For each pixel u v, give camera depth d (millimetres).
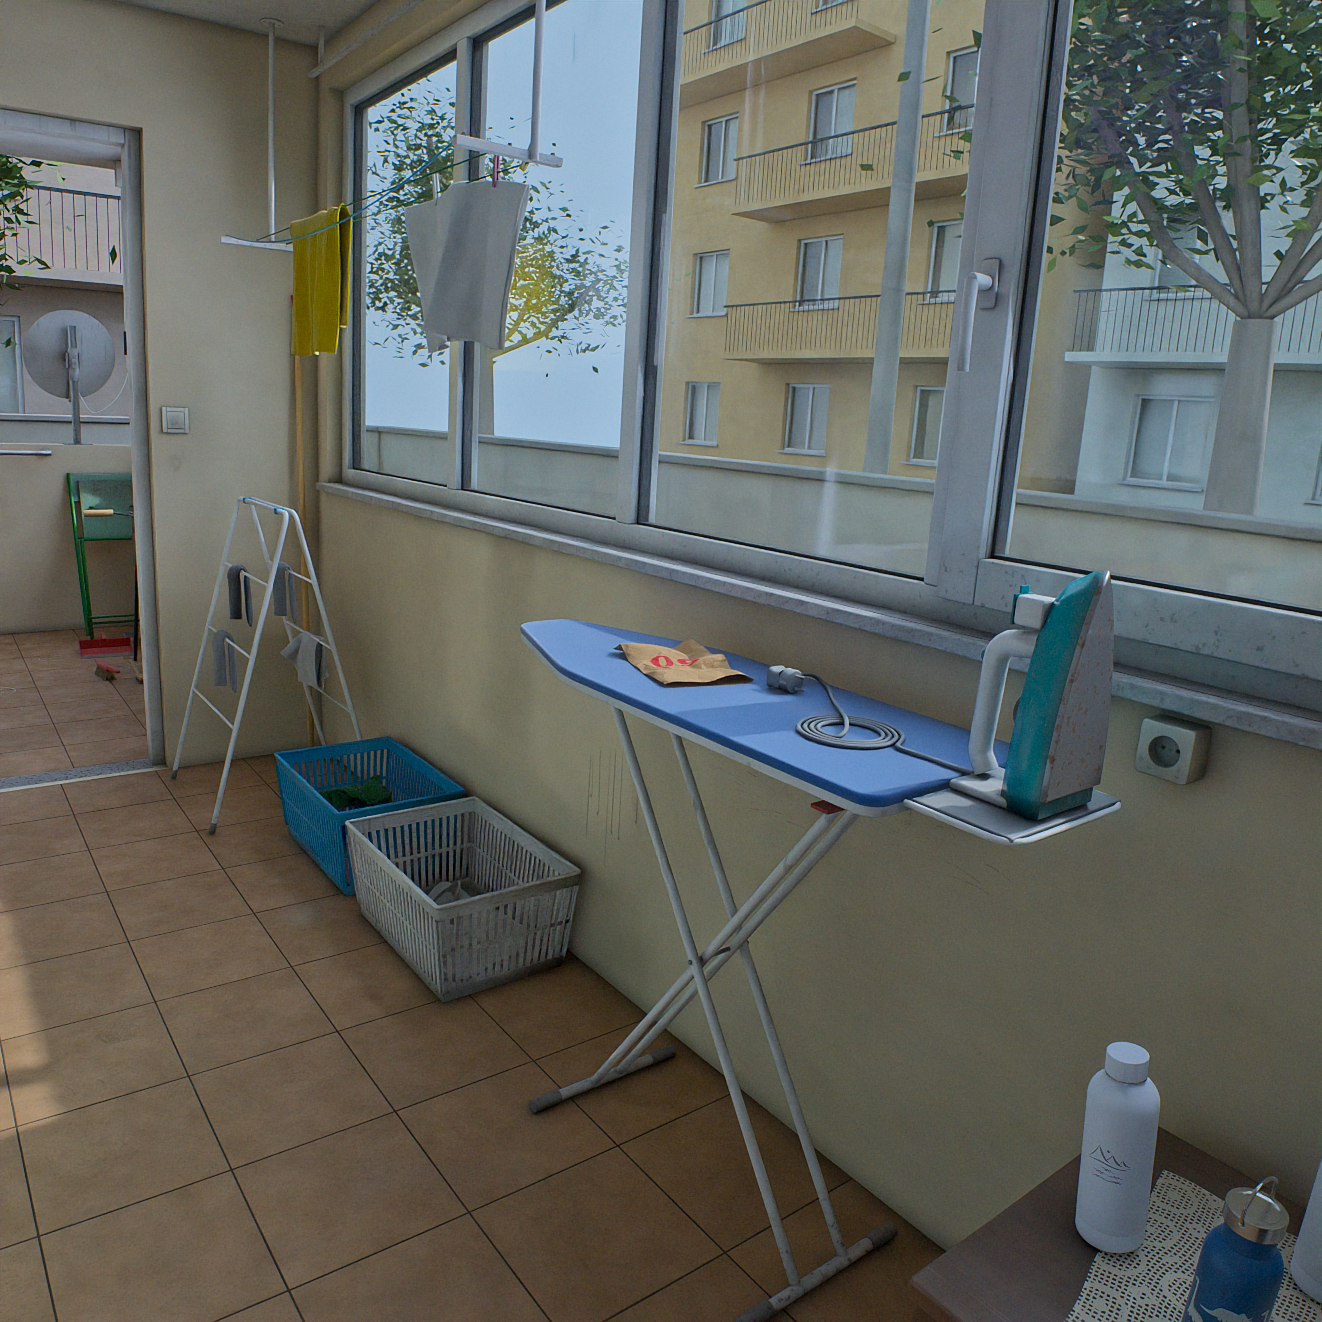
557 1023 2167
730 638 1883
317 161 3338
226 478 3396
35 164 6482
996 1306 947
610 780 2253
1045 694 1086
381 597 3213
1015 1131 1471
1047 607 1110
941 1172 1592
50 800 3142
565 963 2411
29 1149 1672
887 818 1619
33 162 6469
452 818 2706
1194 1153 1173
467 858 2887
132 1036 2008
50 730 3789
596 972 2381
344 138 3263
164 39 2979
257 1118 1804
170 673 3423
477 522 2567
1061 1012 1393
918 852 1574
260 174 3240
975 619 1509
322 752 3064
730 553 1936
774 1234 1513
